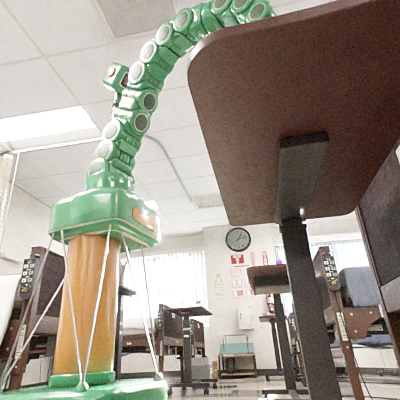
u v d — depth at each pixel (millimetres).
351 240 6761
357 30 463
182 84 3272
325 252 1887
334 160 768
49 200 5514
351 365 1685
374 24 457
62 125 3802
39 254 1644
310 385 848
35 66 3030
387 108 612
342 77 537
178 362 6473
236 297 6309
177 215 6322
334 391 834
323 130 662
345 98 582
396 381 4594
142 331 3514
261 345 5921
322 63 510
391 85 560
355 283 1802
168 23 1195
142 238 1180
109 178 1164
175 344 3870
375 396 2955
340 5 438
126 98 1272
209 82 533
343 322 1744
